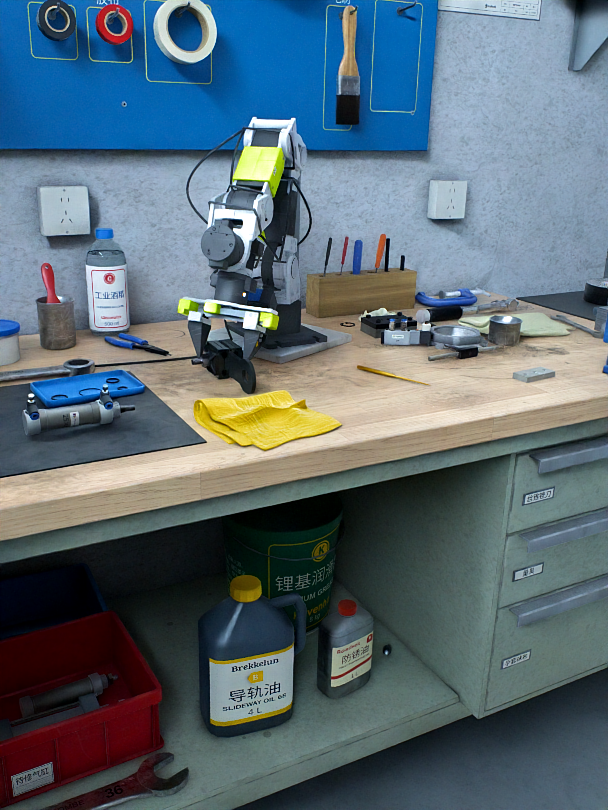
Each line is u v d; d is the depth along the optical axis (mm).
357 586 1802
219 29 1529
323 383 1310
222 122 1587
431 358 1424
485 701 1467
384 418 1164
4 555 923
